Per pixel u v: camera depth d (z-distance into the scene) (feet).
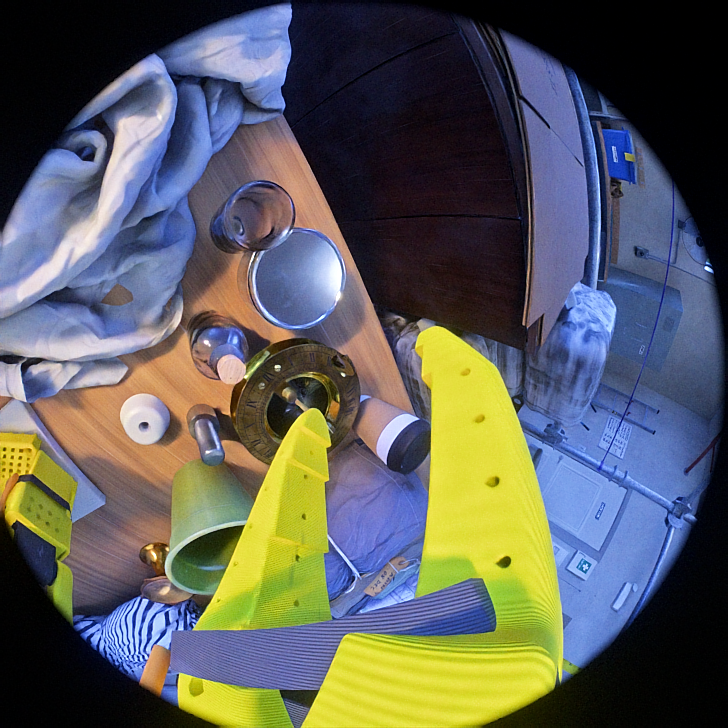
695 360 4.621
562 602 4.731
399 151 1.207
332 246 0.663
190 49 0.205
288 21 0.258
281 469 0.201
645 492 2.732
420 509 1.106
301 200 0.711
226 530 0.807
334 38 0.697
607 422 7.987
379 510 1.046
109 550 0.647
